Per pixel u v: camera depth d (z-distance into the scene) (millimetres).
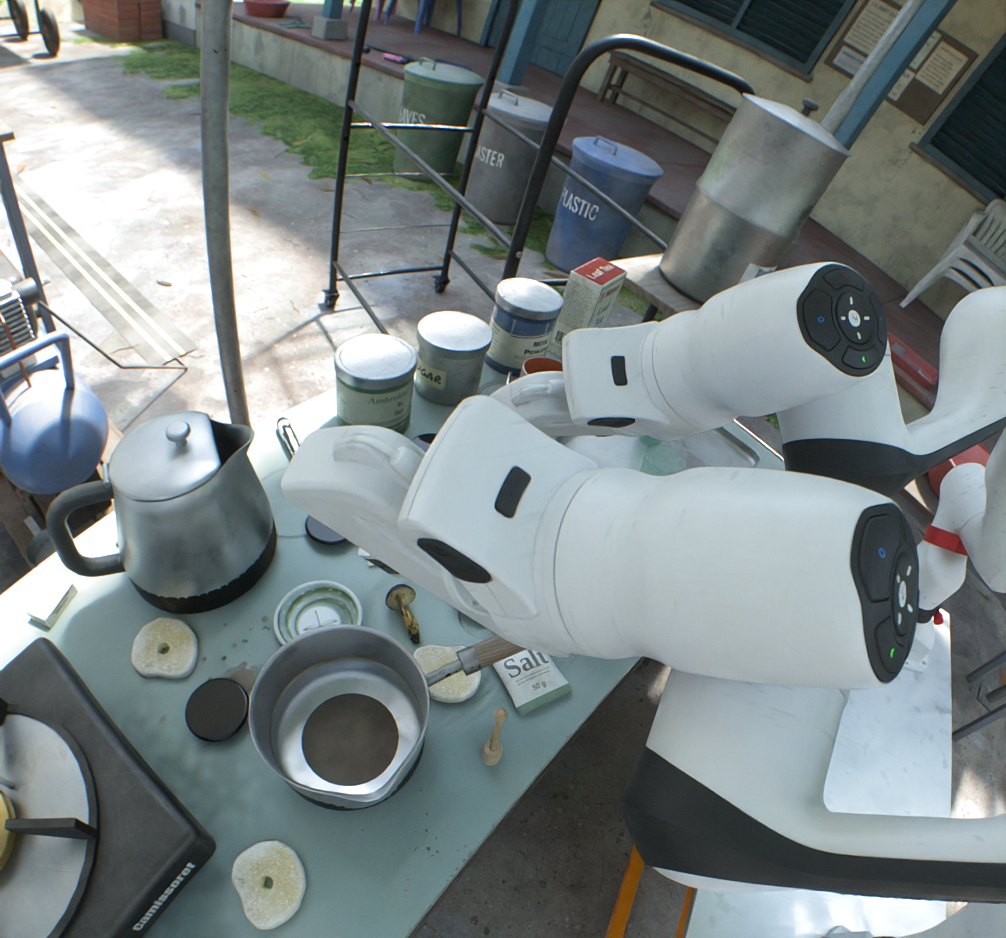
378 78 2090
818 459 386
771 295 270
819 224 3538
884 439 378
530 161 2034
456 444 186
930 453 425
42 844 259
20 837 249
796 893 821
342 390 560
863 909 865
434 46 2550
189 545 389
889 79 1626
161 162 1388
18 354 425
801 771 265
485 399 193
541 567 218
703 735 259
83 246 1065
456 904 1120
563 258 2268
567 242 2193
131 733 380
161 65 1643
